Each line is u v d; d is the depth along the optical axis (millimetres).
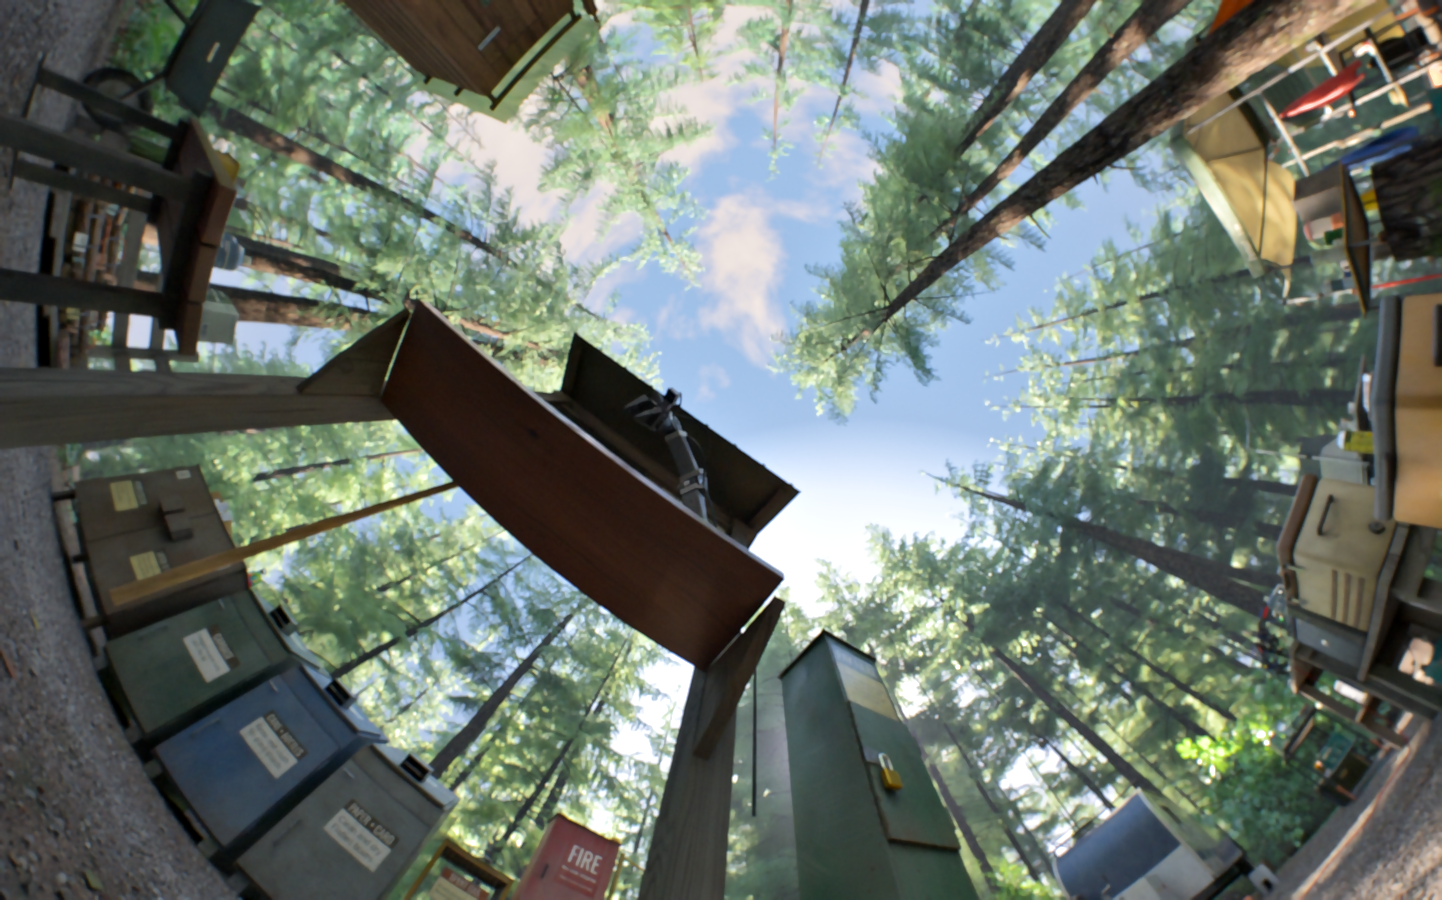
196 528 777
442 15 958
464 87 1622
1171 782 4653
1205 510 7621
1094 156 1758
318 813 529
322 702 928
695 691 690
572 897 1015
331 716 916
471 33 1202
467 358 678
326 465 9101
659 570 707
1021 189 2793
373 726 1217
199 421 249
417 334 678
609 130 8441
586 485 694
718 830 366
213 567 207
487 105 1854
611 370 1874
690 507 984
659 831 364
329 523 443
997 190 9412
